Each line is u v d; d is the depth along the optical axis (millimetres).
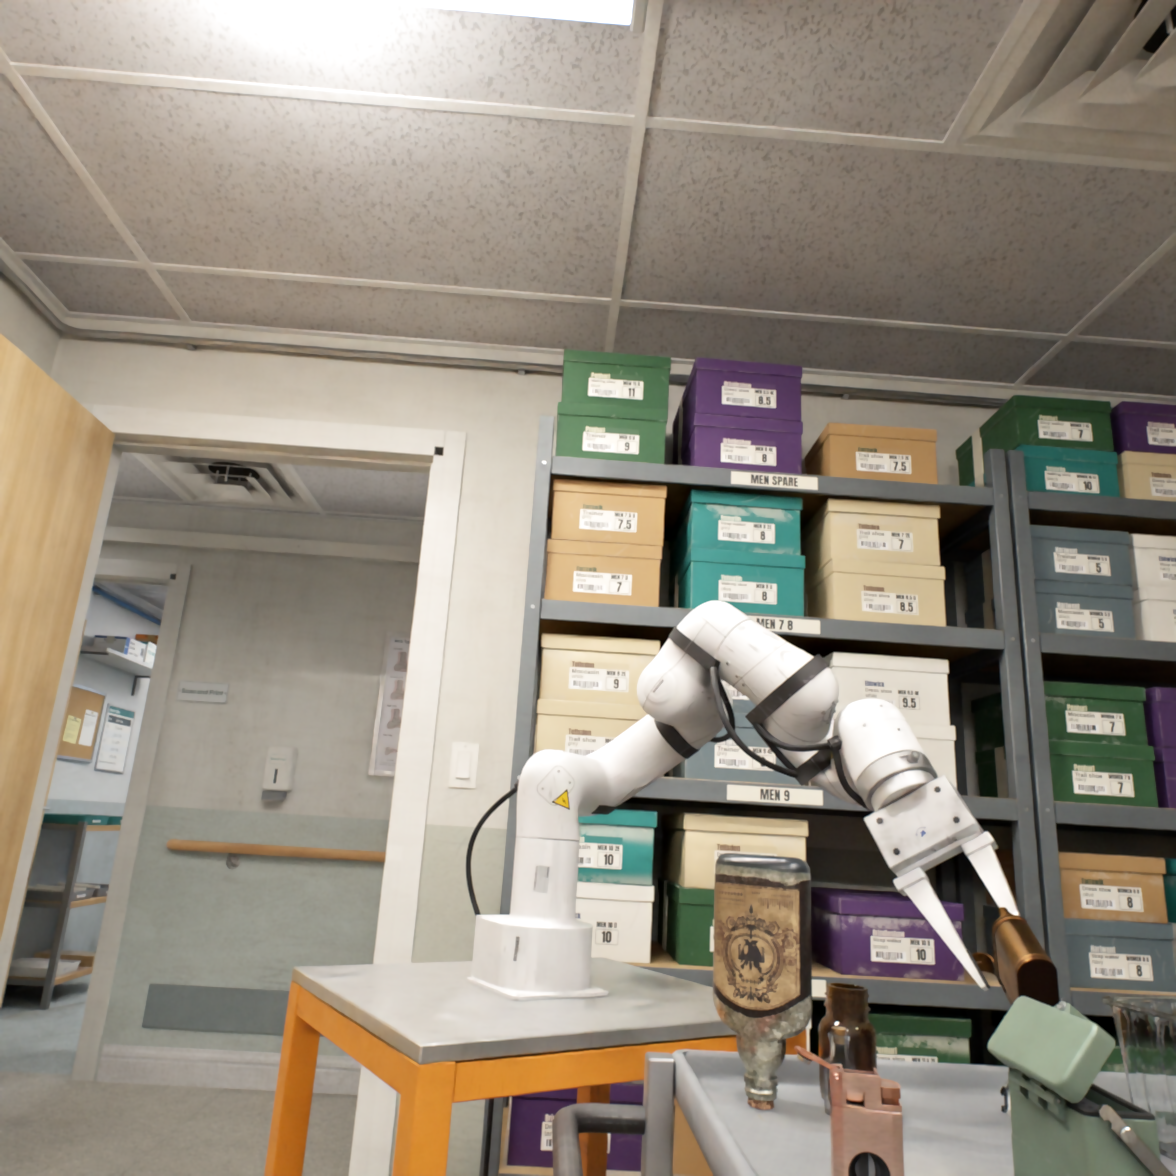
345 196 1957
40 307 2334
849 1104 515
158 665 3841
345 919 3605
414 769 2197
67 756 5172
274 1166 1006
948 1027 1722
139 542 3955
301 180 1916
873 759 871
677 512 2258
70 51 1621
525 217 1990
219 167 1892
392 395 2489
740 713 1872
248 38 1571
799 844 1808
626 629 2083
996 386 2578
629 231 2009
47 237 2164
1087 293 2138
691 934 1753
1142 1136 480
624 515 1982
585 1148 1223
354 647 3915
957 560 2397
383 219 2025
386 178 1894
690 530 2011
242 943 3562
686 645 1020
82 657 5293
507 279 2220
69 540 2225
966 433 2542
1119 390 2570
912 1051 1710
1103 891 1811
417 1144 732
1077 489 2062
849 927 1764
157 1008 3470
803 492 1995
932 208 1885
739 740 941
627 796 1166
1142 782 1867
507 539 2387
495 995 985
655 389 2082
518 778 1784
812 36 1501
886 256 2048
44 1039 3934
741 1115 689
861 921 1768
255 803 3713
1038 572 1991
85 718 5350
